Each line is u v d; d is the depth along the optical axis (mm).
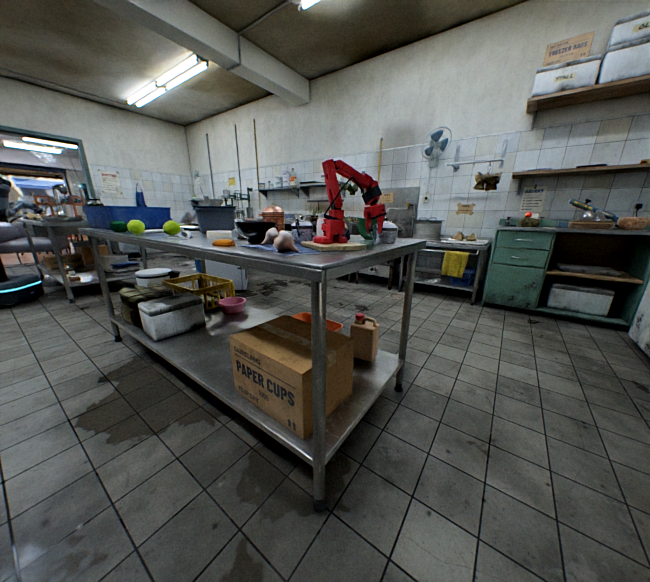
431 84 2967
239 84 3992
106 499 837
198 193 6300
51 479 897
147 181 5569
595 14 2170
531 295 2410
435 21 2644
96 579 655
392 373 1200
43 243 4081
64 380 1423
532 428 1146
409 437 1089
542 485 902
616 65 1977
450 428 1139
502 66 2581
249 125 4780
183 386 1388
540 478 926
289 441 832
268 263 630
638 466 977
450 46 2785
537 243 2295
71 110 4480
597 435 1114
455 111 2895
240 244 872
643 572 683
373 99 3381
